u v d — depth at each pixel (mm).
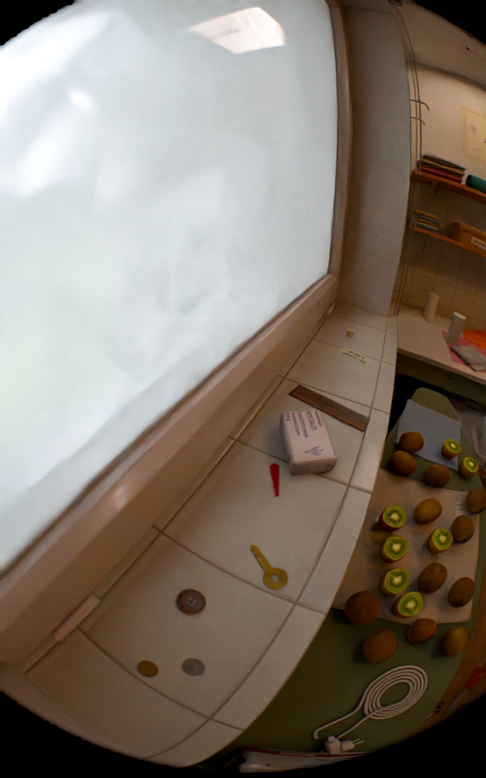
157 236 160
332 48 240
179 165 146
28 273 93
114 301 149
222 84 131
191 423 241
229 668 120
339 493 277
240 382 297
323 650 227
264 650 137
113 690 77
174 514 256
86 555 140
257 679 110
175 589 186
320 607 170
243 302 296
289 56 168
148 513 204
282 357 403
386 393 420
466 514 381
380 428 357
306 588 189
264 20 98
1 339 112
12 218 92
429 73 507
